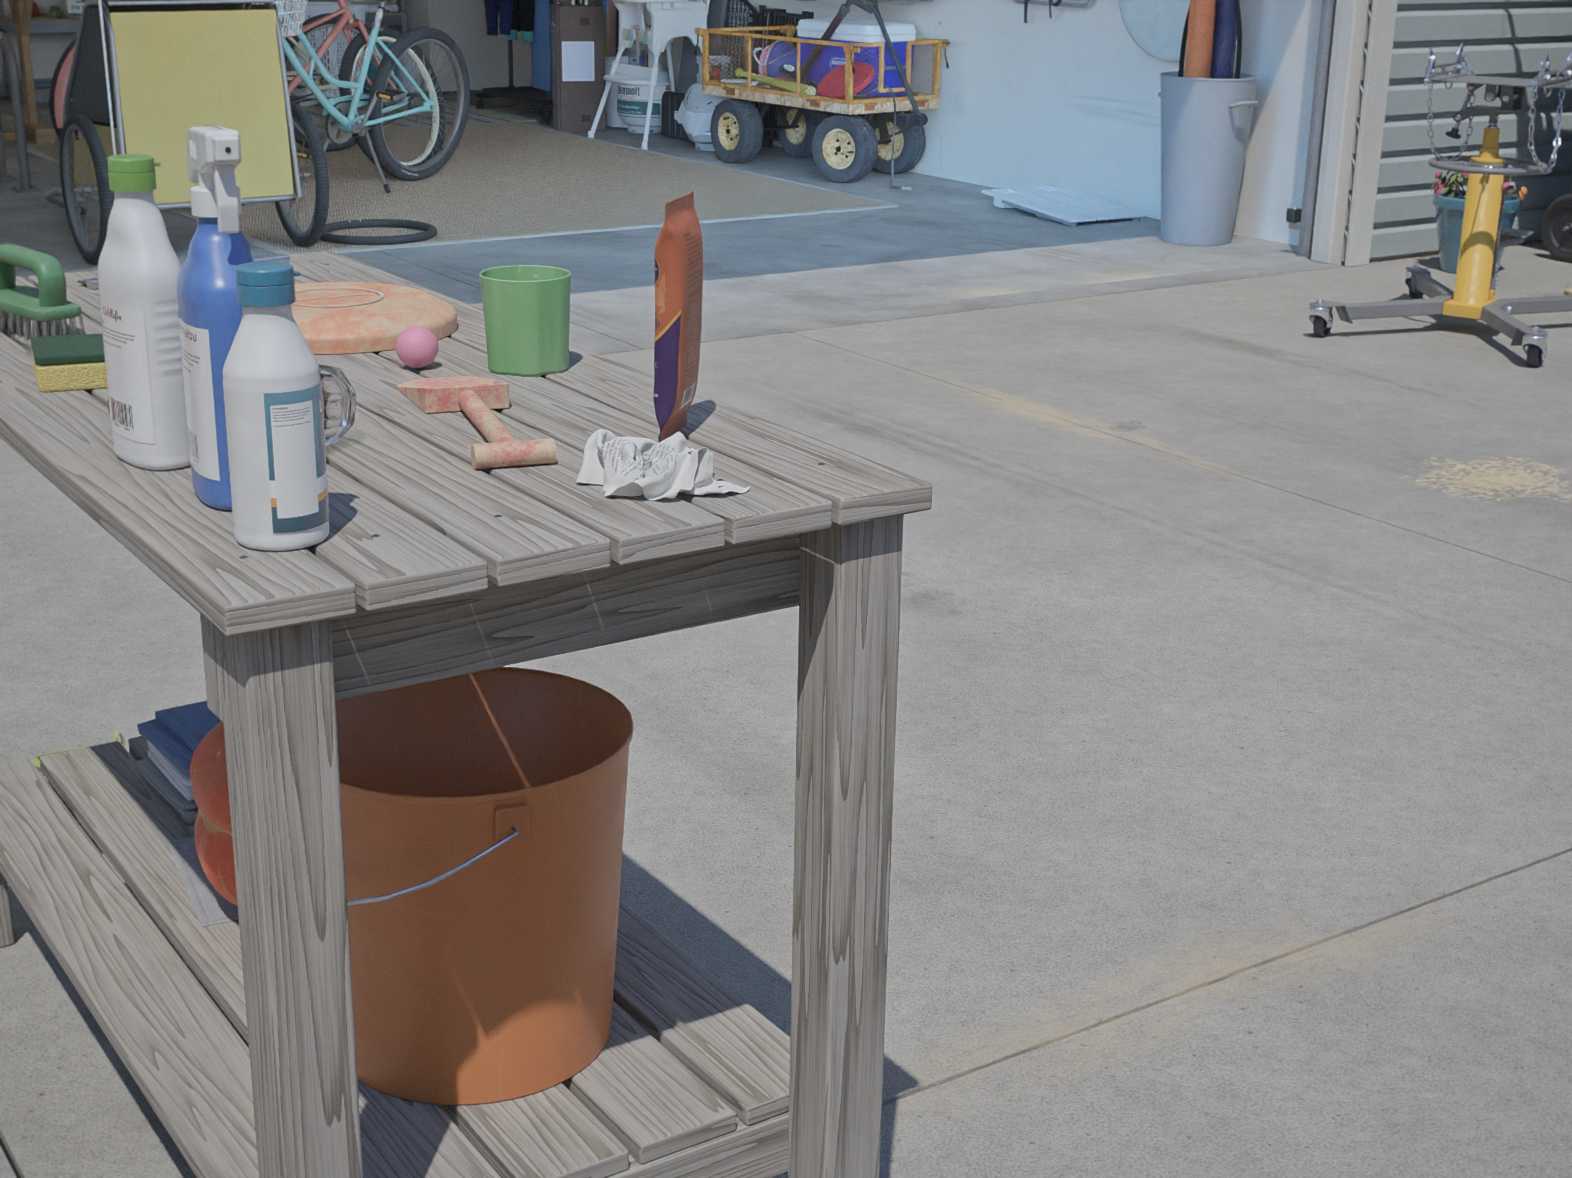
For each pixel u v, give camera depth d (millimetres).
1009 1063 2265
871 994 1708
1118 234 7944
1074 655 3495
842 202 8618
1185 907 2623
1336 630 3637
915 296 6635
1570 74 5954
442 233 7668
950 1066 2257
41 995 2371
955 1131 2138
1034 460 4711
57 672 3344
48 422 1704
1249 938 2547
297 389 1350
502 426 1639
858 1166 1757
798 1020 1732
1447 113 7424
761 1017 1890
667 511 1486
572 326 6087
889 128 9508
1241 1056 2286
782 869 2708
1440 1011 2386
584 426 1719
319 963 1403
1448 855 2780
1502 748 3137
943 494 4429
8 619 3582
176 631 3538
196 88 6837
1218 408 5225
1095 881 2689
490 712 1911
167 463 1562
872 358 5737
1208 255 7502
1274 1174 2074
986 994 2407
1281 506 4382
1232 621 3674
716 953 2490
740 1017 1889
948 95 9350
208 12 6812
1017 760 3064
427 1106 1742
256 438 1352
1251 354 5860
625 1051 1830
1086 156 8645
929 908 2610
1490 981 2455
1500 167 6013
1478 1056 2294
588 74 11015
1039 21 8751
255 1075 1452
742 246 7529
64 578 3799
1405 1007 2394
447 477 1563
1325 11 7235
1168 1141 2127
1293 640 3584
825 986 1685
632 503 1504
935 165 9515
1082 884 2680
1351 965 2486
